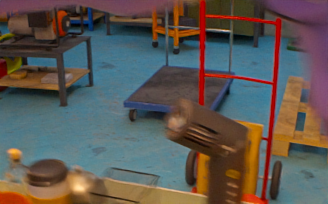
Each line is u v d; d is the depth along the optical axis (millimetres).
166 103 3339
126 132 3373
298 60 4783
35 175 692
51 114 3704
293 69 4519
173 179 2817
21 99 4015
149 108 3361
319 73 256
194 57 4856
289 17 226
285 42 5400
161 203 823
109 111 3703
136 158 3048
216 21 5193
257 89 4038
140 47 5227
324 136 2962
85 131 3414
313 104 277
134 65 4670
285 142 2962
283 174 2824
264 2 223
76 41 3881
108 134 3357
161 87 3614
